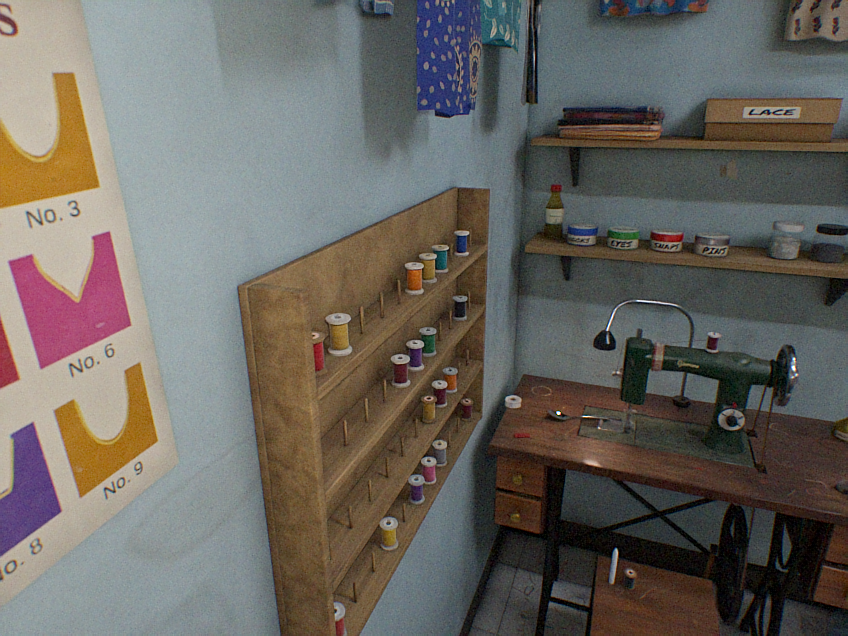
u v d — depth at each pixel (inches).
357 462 28.53
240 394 24.03
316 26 25.98
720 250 61.76
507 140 61.86
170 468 20.61
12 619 15.81
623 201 69.43
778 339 68.34
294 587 27.79
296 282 26.09
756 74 60.66
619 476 56.19
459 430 49.70
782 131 55.35
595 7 63.85
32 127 14.62
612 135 60.13
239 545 25.24
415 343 37.19
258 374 24.09
